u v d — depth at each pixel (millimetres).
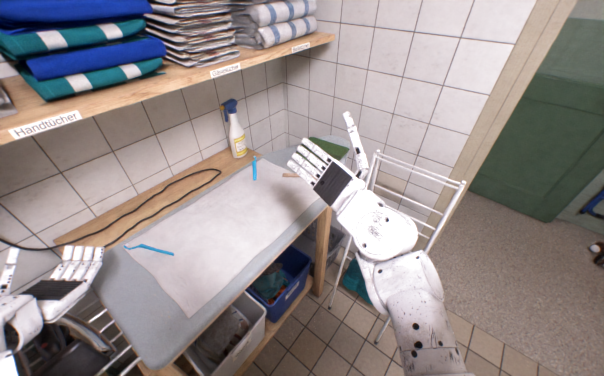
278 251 771
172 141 1007
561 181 1794
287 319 1451
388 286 380
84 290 497
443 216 871
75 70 487
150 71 578
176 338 579
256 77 1210
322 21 1056
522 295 1560
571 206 1945
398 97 1027
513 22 718
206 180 1043
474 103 877
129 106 837
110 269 710
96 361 508
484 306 1509
